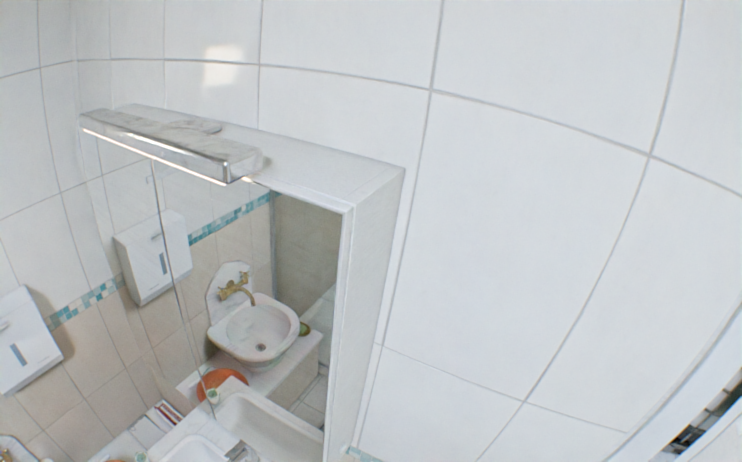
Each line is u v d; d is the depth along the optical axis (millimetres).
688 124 250
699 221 272
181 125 483
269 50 463
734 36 186
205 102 562
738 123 215
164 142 364
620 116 290
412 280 494
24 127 732
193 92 568
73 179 940
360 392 626
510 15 308
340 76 429
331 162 425
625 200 316
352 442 763
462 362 507
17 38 615
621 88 279
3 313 706
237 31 476
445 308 485
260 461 1049
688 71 231
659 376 348
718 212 256
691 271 292
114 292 1204
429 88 384
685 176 269
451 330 494
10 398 789
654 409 371
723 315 277
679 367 328
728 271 263
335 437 583
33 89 720
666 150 273
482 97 358
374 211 384
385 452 716
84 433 1123
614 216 328
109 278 1169
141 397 1438
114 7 605
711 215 262
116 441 1278
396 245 485
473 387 515
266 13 441
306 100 467
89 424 1149
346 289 384
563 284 386
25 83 690
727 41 193
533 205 374
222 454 1039
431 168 420
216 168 330
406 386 587
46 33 690
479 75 350
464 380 520
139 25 582
